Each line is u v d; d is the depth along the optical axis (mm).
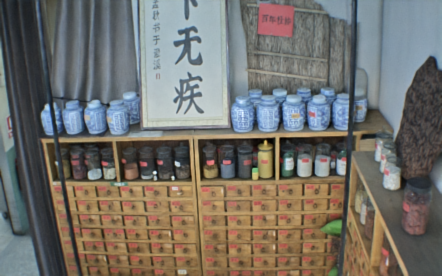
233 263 3327
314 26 3155
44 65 876
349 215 2697
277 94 3101
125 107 3117
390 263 2037
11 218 5603
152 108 3127
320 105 2914
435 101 2004
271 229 3205
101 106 3126
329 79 3228
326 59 3163
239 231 3234
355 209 2662
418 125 2098
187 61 3069
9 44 3683
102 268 3451
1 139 5237
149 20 3062
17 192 5561
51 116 911
